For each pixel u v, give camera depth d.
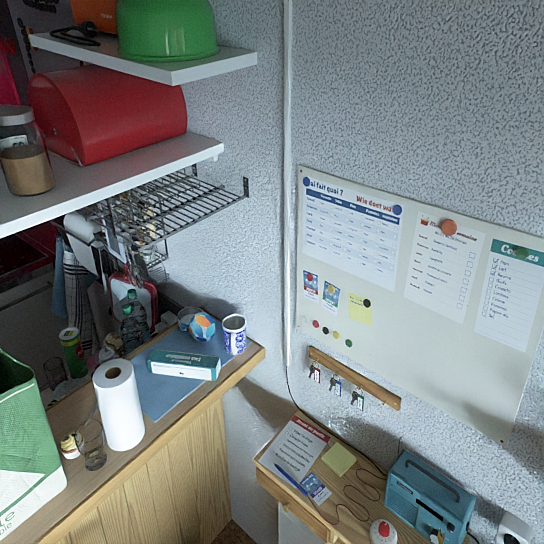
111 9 1.309
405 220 1.101
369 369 1.372
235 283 1.657
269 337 1.641
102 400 1.261
